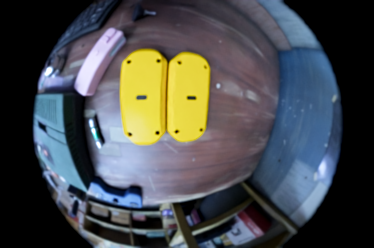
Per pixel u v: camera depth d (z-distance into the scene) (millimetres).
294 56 146
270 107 266
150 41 109
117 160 146
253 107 226
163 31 108
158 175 186
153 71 101
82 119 96
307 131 150
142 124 116
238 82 186
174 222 802
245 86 196
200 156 207
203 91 130
